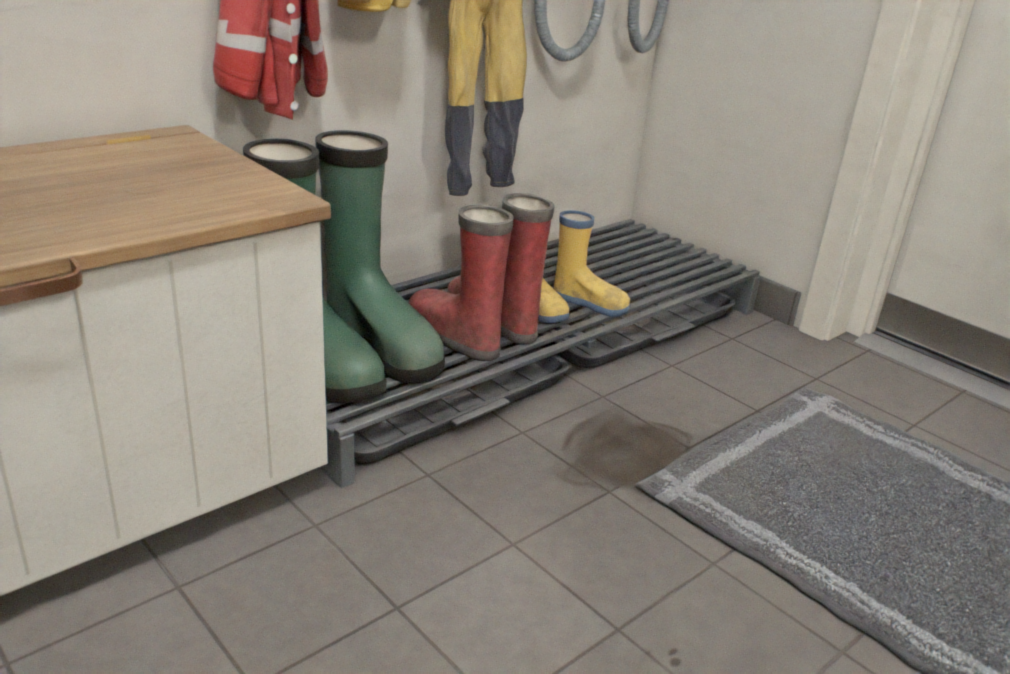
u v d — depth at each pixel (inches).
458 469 55.27
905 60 63.86
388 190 66.17
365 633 43.14
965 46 64.70
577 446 58.37
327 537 48.98
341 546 48.42
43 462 39.38
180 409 42.98
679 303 70.03
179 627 42.71
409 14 61.36
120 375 40.17
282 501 51.42
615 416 61.91
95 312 38.22
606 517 52.14
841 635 45.20
